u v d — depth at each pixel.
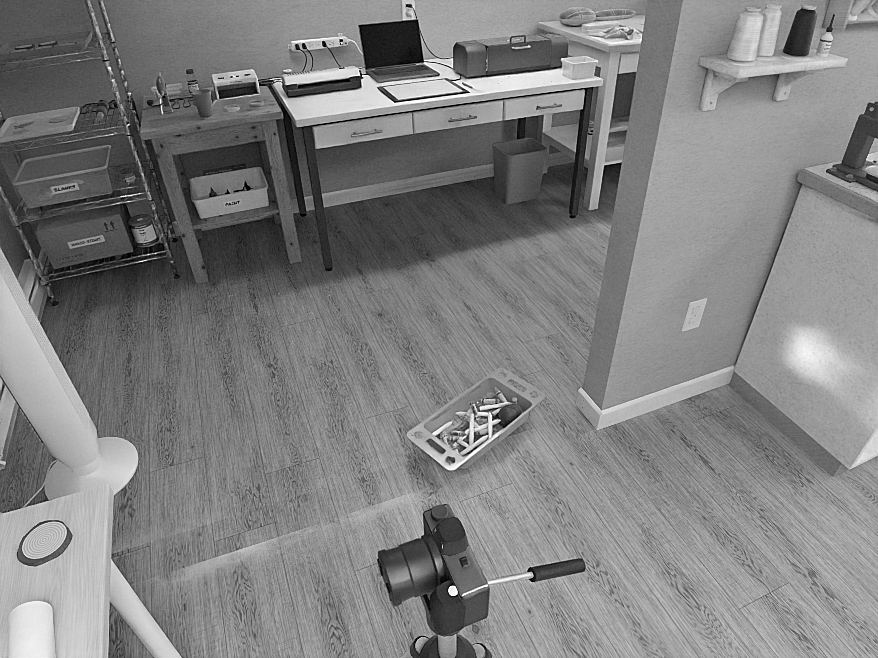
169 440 1.987
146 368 2.293
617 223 1.620
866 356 1.607
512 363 2.283
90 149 2.653
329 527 1.709
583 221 3.226
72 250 2.605
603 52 2.853
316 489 1.819
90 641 0.729
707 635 1.431
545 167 3.746
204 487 1.828
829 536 1.641
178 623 1.478
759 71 1.228
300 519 1.731
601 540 1.658
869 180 1.521
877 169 1.520
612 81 2.904
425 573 0.622
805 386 1.832
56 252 2.579
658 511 1.730
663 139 1.395
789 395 1.902
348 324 2.503
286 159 3.185
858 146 1.550
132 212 3.024
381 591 1.548
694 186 1.526
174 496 1.800
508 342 2.387
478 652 0.824
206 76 2.797
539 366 2.266
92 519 0.879
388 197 3.514
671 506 1.743
